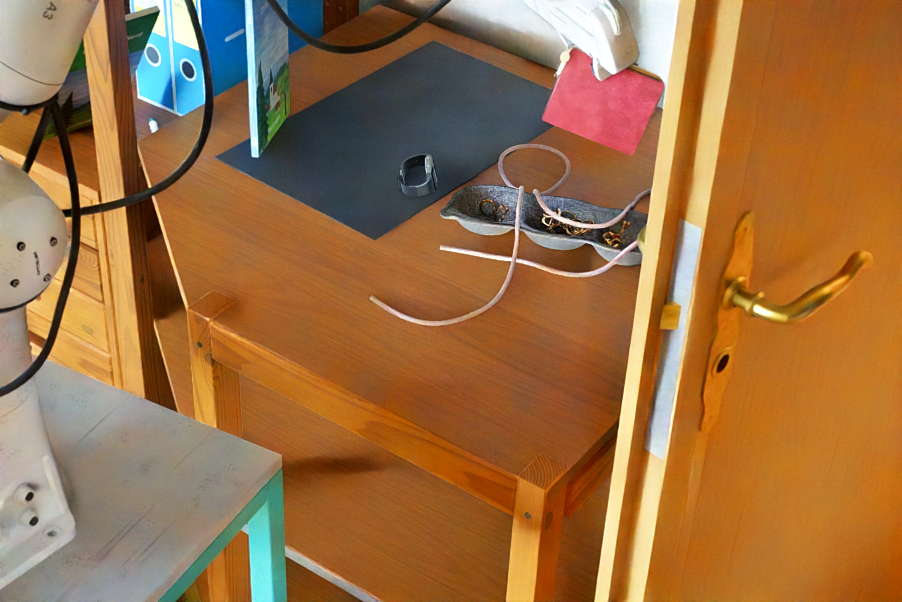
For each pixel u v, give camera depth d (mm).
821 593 1831
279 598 1610
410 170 1974
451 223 1885
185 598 2353
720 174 1148
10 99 1209
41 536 1393
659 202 1165
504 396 1632
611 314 1753
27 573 1370
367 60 2204
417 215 1896
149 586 1364
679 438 1311
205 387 1778
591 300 1773
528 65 2211
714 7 1075
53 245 1184
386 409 1609
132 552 1395
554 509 1558
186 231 1849
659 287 1216
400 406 1613
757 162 1185
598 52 1664
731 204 1184
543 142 2045
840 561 1830
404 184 1914
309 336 1699
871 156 1347
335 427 2016
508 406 1620
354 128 2051
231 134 2029
